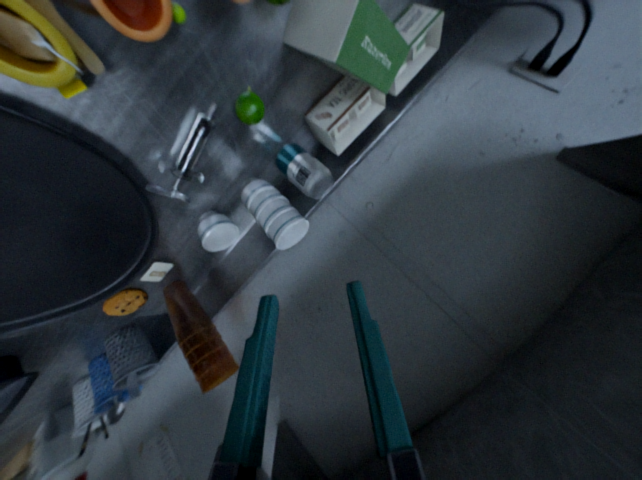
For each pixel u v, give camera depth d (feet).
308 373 1.354
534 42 1.173
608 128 0.951
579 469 0.464
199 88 0.749
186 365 1.767
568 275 0.921
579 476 0.458
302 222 1.223
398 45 0.820
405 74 1.281
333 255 1.451
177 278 1.447
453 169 1.258
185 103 0.753
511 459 0.570
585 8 0.827
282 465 1.084
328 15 0.646
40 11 0.379
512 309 1.002
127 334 1.508
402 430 0.232
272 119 1.086
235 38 0.703
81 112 0.551
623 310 0.643
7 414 1.055
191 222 1.195
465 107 1.290
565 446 0.505
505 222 1.094
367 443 1.126
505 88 1.205
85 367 1.526
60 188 0.622
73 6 0.419
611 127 0.946
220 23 0.638
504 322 1.005
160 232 1.085
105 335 1.455
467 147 1.246
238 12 0.646
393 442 0.223
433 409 1.044
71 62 0.414
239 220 1.492
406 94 1.353
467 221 1.176
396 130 1.448
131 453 1.858
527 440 0.577
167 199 0.985
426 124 1.374
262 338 0.394
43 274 0.749
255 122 0.892
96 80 0.528
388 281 1.285
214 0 0.580
